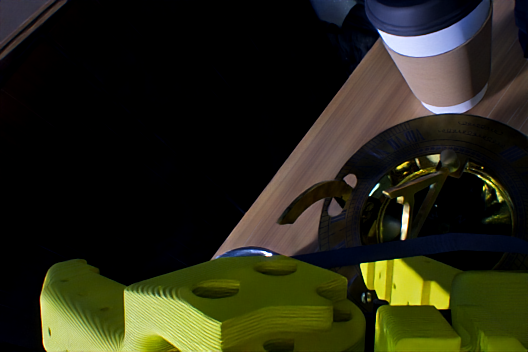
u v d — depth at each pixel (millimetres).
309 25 718
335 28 980
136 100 582
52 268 114
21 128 508
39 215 560
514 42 346
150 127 612
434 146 279
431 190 260
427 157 310
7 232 544
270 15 662
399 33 270
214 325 51
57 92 517
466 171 281
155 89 593
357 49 1010
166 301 58
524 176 250
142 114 595
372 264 133
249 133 727
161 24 563
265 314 54
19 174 526
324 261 76
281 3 666
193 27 592
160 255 710
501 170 257
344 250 79
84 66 524
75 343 86
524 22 322
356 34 946
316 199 270
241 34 644
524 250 70
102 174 593
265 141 757
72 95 529
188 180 686
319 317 54
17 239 555
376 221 290
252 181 775
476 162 291
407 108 361
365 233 306
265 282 60
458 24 262
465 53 282
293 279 61
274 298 56
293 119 779
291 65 727
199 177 698
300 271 64
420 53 281
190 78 619
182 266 749
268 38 677
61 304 93
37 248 576
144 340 65
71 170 564
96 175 588
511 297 57
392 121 361
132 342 67
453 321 62
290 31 698
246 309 53
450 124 280
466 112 338
